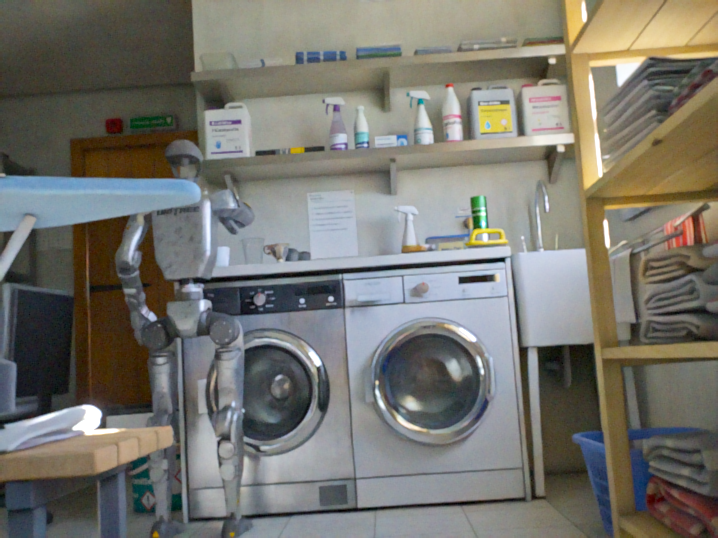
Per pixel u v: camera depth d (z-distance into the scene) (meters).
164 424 2.592
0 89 5.051
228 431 2.563
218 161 3.276
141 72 4.921
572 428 3.377
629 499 1.806
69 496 3.667
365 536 2.401
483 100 3.349
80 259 5.032
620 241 3.034
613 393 1.834
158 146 5.129
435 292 2.875
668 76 1.588
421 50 3.351
